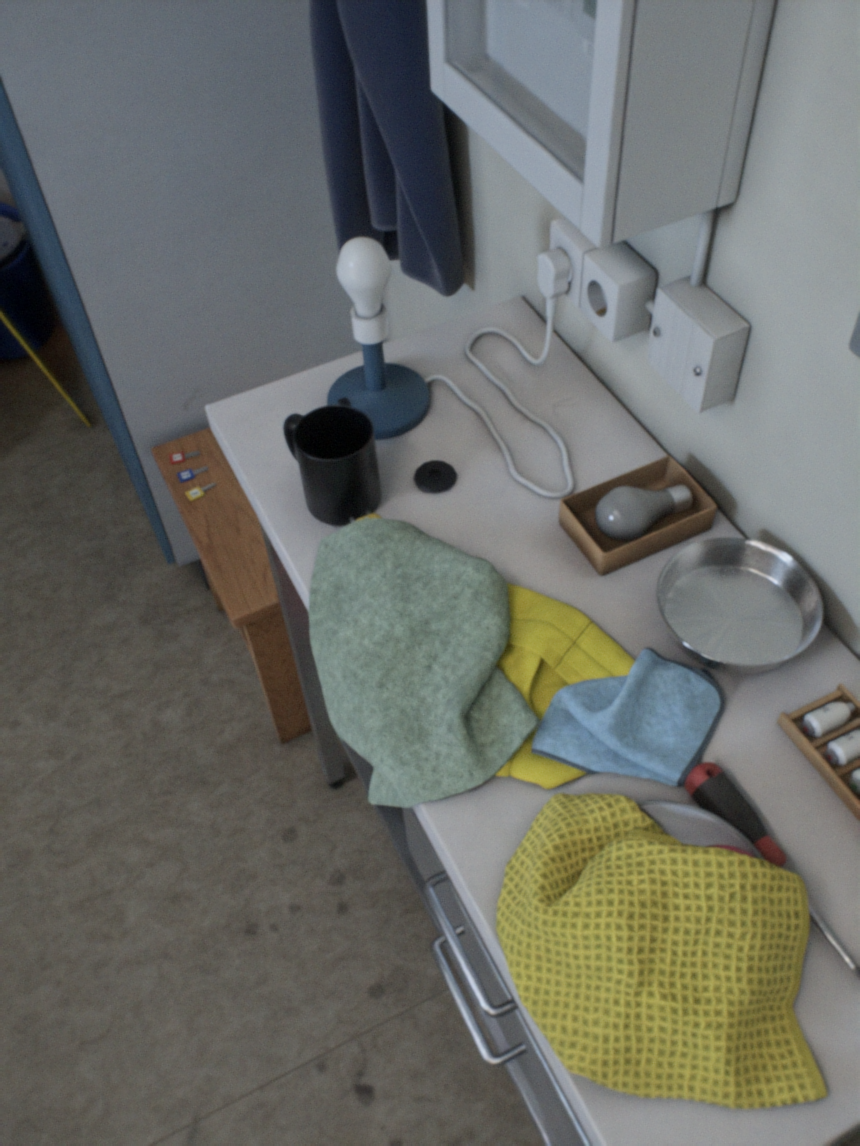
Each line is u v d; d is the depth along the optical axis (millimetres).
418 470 1156
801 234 848
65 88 1419
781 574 1022
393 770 931
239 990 1706
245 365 1870
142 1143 1573
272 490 1158
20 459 2512
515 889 836
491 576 1001
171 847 1868
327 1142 1562
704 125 828
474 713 950
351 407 1090
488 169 1316
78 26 1374
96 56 1409
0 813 1927
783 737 937
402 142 1306
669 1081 754
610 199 837
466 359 1282
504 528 1107
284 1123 1581
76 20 1368
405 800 926
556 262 1102
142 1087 1622
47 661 2136
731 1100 746
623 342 1172
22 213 2160
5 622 2204
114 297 1664
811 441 935
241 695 2062
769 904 767
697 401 1001
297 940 1753
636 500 1046
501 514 1120
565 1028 766
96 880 1836
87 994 1714
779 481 1002
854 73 740
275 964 1730
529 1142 1549
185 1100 1607
